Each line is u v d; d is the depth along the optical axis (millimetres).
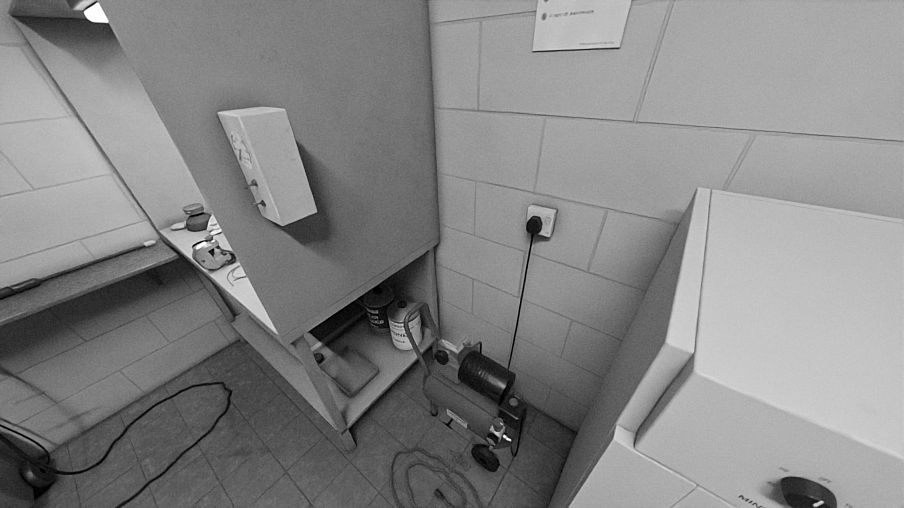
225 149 597
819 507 245
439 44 906
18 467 1246
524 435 1425
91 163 1226
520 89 829
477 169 1042
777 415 245
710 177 677
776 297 347
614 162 778
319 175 775
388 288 1688
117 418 1551
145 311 1533
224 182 615
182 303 1652
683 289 363
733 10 543
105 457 1389
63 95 1116
